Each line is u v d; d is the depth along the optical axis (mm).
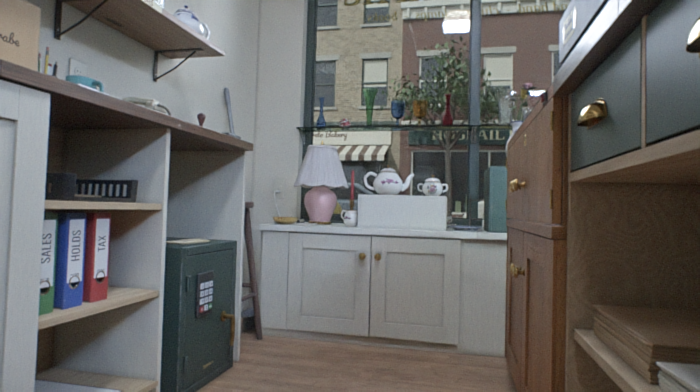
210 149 1905
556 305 920
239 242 1898
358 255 2170
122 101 1163
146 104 1442
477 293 2063
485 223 2227
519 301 1405
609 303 882
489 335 2043
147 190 1399
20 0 1189
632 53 591
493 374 1809
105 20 1613
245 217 2166
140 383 1338
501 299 2040
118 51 1721
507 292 1732
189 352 1513
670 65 484
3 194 879
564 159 930
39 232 948
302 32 2863
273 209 2850
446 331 2066
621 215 885
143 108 1242
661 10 508
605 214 891
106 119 1274
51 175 1066
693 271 854
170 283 1467
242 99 2730
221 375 1713
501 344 2031
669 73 486
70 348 1434
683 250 859
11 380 893
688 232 859
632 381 615
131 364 1384
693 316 772
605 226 890
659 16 513
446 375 1785
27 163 918
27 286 923
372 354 2022
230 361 1790
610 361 697
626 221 882
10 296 888
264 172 2875
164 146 1393
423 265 2110
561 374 912
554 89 924
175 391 1446
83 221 1143
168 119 1351
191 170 1962
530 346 1232
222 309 1726
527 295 1277
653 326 694
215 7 2403
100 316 1416
